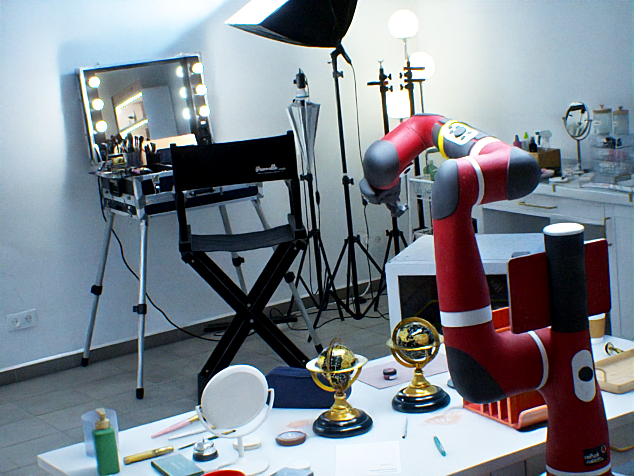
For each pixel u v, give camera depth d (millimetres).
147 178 6386
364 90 7775
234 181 5977
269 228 6715
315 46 6816
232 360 6854
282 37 6863
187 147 5918
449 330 2884
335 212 7763
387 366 3880
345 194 7090
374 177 3253
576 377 2897
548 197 6440
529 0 7102
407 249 4938
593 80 6824
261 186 6678
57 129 6820
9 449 5851
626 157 6480
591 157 6937
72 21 6798
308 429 3431
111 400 6394
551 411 2951
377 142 3244
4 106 6661
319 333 7194
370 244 7864
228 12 7257
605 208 6135
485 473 3109
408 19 7542
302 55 7530
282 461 3228
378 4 7760
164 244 7209
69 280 6945
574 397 2904
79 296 6984
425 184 7103
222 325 6515
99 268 6857
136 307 6391
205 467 3237
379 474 3087
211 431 3155
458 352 2878
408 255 4840
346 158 7762
